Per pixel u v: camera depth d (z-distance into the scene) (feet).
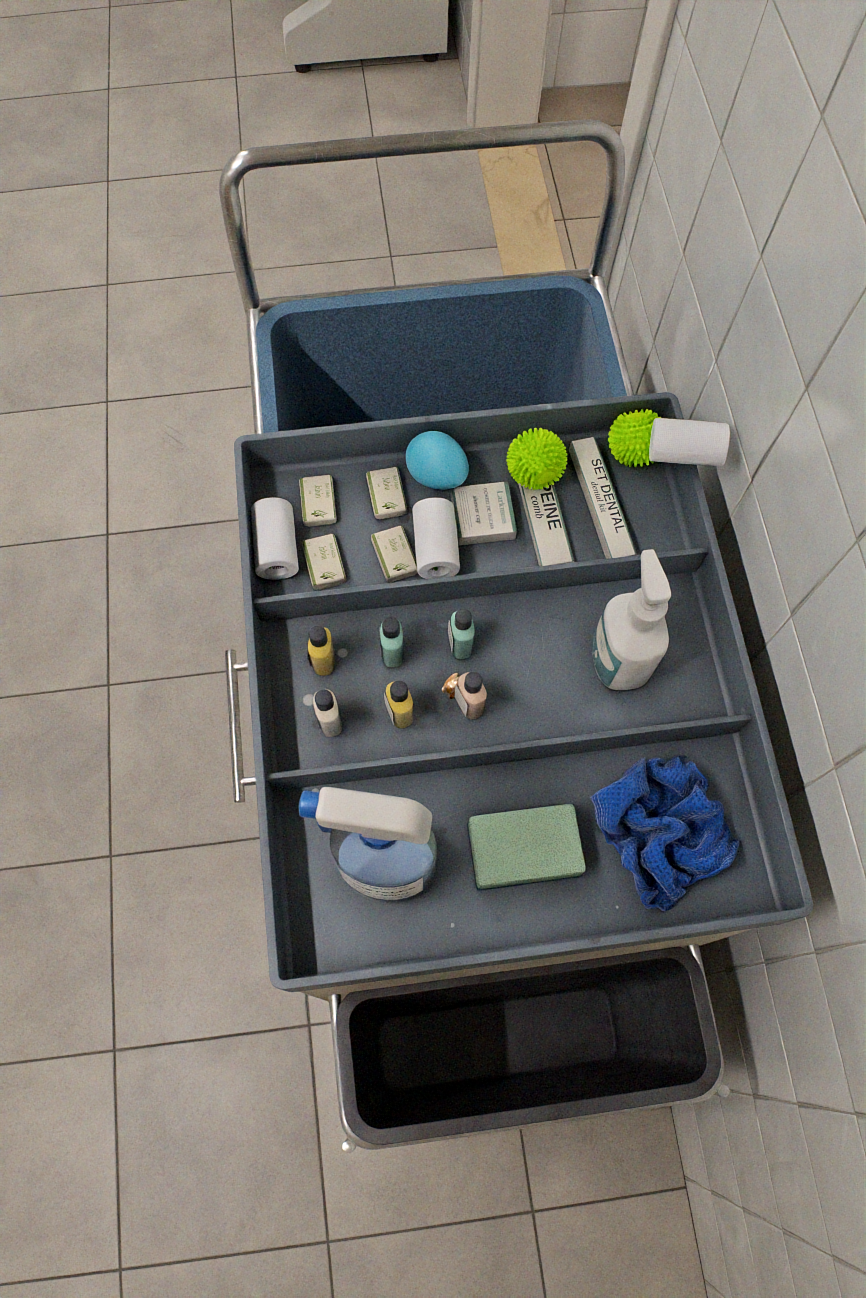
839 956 2.959
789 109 2.628
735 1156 4.197
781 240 2.781
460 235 7.502
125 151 7.808
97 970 5.472
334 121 7.952
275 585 3.312
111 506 6.580
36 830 5.761
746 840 3.007
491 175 7.742
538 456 3.259
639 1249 4.984
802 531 2.885
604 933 2.899
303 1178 5.093
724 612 3.134
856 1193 3.005
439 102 8.048
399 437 3.417
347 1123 3.390
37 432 6.795
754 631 3.344
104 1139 5.149
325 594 3.139
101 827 5.773
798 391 2.800
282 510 3.268
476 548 3.372
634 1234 5.010
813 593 2.862
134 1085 5.251
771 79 2.707
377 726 3.131
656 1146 5.168
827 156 2.463
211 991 5.438
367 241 7.470
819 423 2.697
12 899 5.611
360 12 7.696
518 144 3.467
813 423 2.732
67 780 5.876
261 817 2.836
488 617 3.276
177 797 5.846
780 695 3.187
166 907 5.606
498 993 4.433
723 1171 4.398
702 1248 4.896
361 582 3.319
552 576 3.229
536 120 7.827
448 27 8.402
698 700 3.175
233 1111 5.210
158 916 5.586
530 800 3.047
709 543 3.195
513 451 3.305
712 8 3.032
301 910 2.915
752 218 2.953
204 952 5.516
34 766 5.906
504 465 3.498
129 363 7.020
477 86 7.454
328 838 2.996
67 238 7.459
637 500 3.451
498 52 7.194
